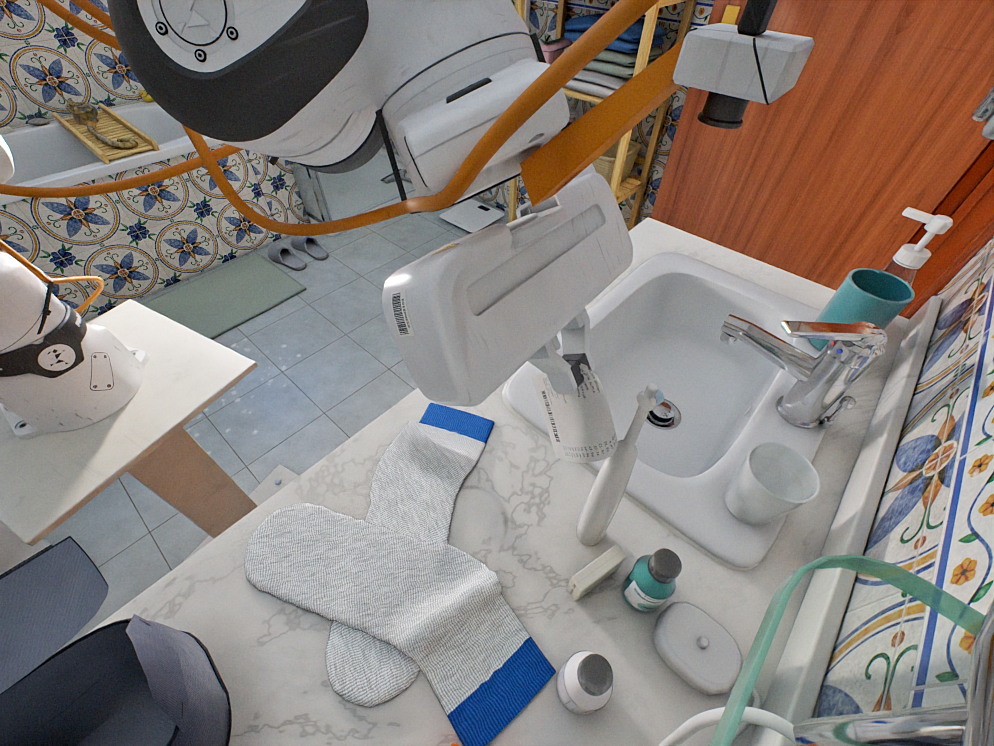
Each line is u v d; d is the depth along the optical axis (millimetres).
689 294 758
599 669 293
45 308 541
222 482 893
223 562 419
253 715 342
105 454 591
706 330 769
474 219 2499
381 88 207
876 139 1243
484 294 220
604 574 383
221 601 396
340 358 1774
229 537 435
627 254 315
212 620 385
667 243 817
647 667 367
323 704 347
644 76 164
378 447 508
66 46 1916
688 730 211
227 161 1993
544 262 254
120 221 1813
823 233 1457
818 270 1530
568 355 299
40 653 279
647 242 818
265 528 438
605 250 295
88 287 1845
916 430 448
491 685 354
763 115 1380
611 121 180
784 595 78
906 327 667
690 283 747
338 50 184
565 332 301
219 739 297
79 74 1986
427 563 413
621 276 744
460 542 435
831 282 1525
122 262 1890
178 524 1303
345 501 462
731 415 684
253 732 335
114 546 1256
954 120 1127
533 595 403
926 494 355
